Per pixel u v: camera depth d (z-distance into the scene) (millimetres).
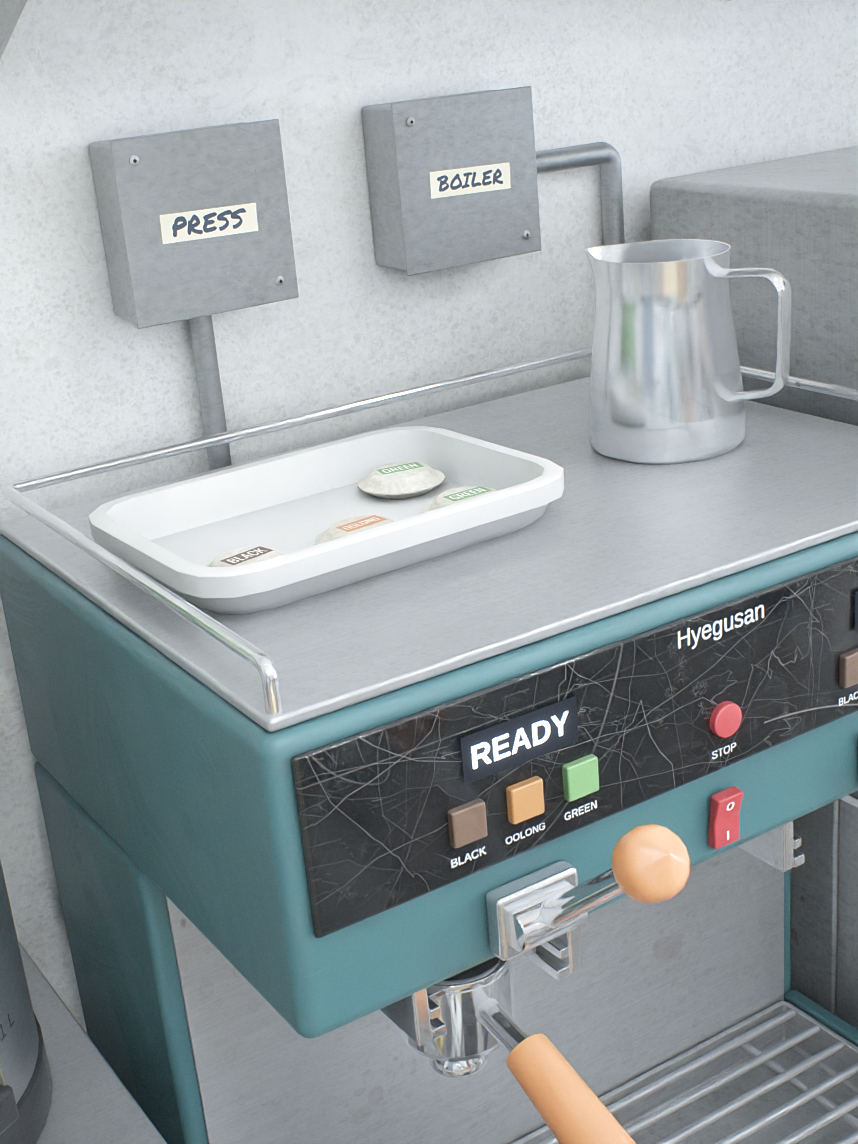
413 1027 710
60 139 867
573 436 933
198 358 930
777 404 1002
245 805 626
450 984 738
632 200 1094
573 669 663
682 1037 1049
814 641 742
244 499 837
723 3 1093
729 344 858
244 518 826
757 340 1002
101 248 897
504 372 1017
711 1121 987
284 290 918
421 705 629
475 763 644
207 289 891
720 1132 1017
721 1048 1050
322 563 702
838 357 946
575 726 670
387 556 730
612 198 1062
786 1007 1089
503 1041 730
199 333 923
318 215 966
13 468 902
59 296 890
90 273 897
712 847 741
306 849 612
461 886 666
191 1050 834
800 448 871
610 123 1067
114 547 753
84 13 856
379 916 645
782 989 1095
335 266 981
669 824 726
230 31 904
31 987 919
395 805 630
